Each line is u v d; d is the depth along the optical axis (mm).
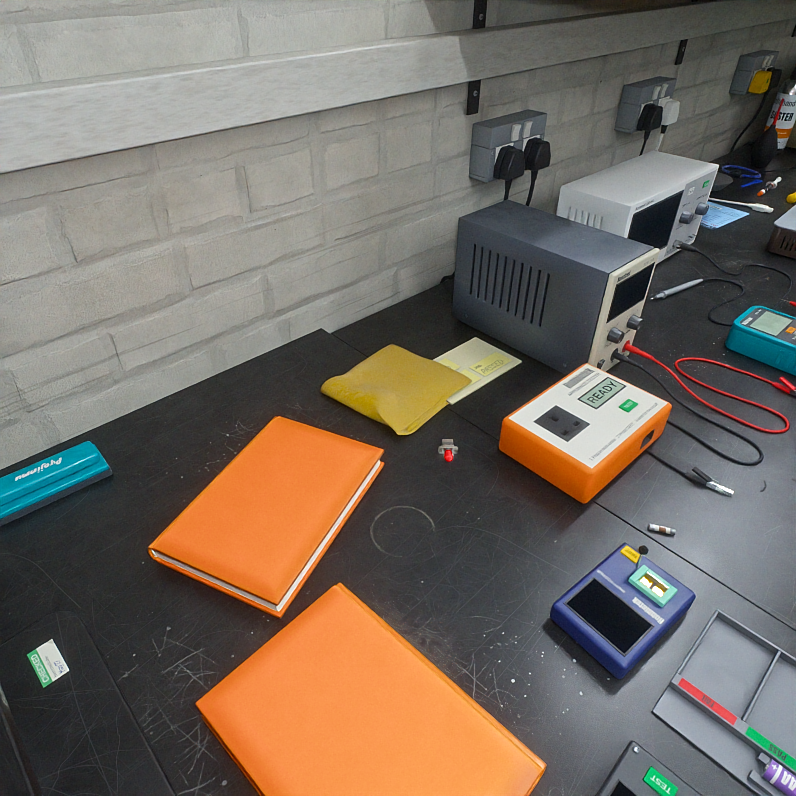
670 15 1114
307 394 784
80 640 494
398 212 921
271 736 418
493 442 708
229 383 804
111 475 666
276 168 740
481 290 856
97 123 547
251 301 808
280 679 450
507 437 665
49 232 599
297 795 390
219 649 502
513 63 885
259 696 440
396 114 830
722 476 662
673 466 671
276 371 826
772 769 411
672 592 511
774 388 792
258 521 573
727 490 638
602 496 639
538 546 586
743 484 652
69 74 548
